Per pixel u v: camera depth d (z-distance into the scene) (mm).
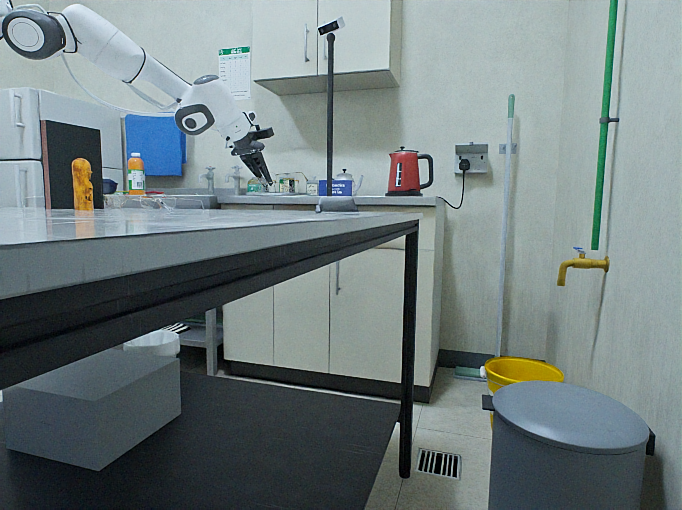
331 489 950
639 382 961
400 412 1338
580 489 776
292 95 2409
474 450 1518
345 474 1004
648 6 1011
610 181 1235
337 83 2175
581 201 1561
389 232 887
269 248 349
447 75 2152
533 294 2135
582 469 771
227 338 2082
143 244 202
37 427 1050
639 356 968
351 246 589
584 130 1566
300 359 1974
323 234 443
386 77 2064
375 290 1833
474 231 2189
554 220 2069
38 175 2242
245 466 1030
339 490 947
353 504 903
